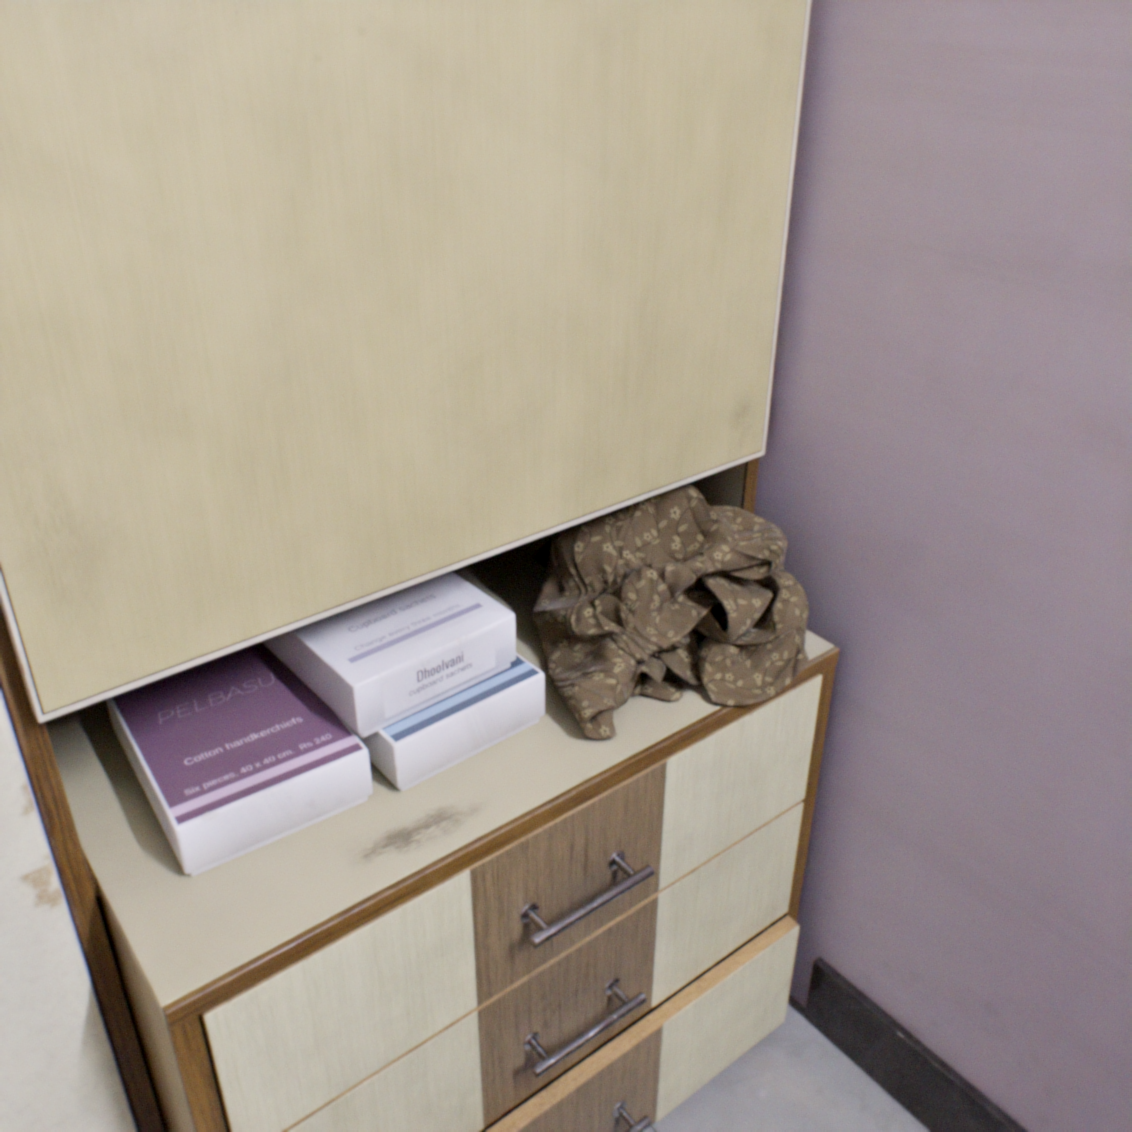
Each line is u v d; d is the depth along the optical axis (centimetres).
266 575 74.4
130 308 61.8
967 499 89.4
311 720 85.6
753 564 96.6
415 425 77.3
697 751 94.4
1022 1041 102.2
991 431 85.7
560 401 85.0
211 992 69.7
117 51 56.3
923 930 108.7
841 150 89.3
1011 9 74.7
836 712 109.6
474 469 82.3
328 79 63.7
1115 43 70.0
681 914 103.9
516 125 72.8
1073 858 91.4
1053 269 77.7
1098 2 70.1
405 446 77.4
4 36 53.0
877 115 85.6
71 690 68.7
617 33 75.0
